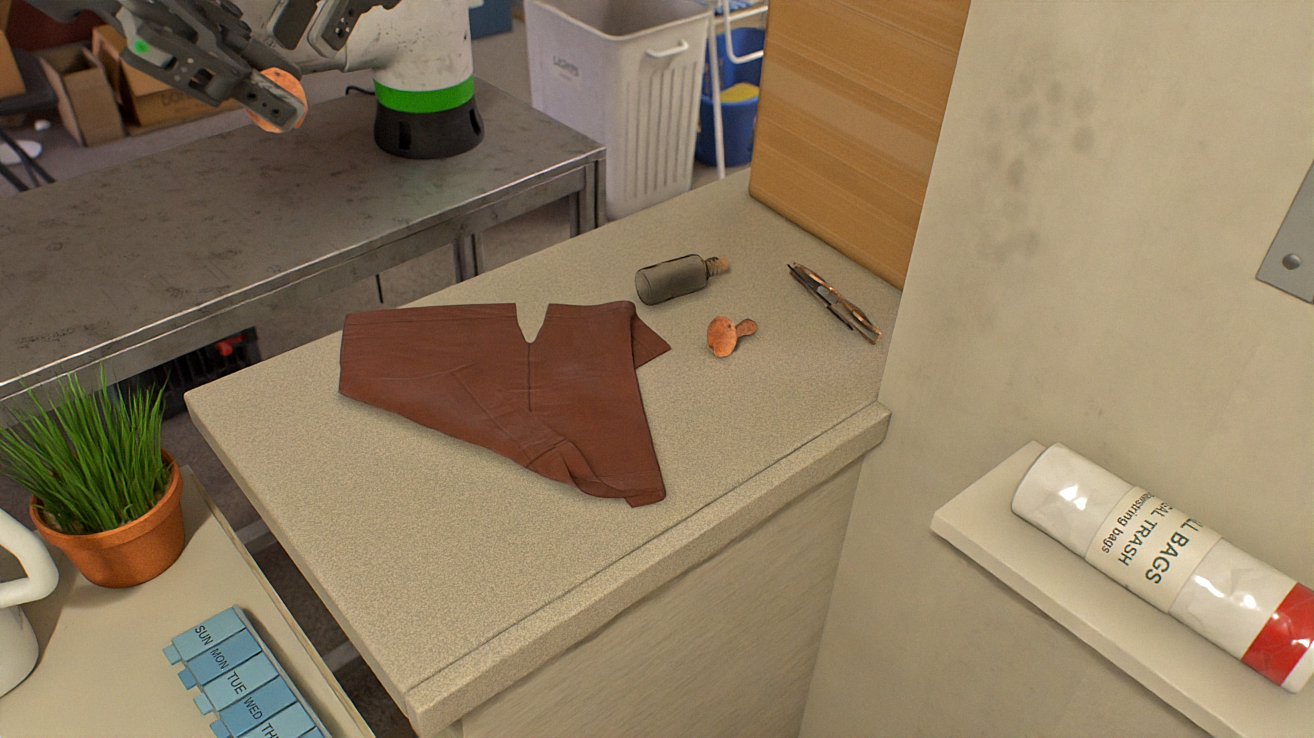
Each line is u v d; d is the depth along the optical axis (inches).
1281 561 27.53
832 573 43.43
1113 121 26.27
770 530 37.15
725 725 44.39
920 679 42.12
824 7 40.38
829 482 38.38
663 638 35.94
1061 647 35.15
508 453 33.78
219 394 36.22
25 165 107.54
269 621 33.55
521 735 32.78
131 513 32.89
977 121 29.41
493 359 38.15
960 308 32.64
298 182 52.46
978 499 30.28
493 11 154.22
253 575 34.99
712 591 36.59
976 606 37.68
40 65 138.69
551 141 57.01
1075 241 28.50
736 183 49.44
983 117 29.20
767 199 47.54
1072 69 26.57
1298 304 24.53
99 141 124.79
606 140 109.18
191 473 38.60
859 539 41.55
